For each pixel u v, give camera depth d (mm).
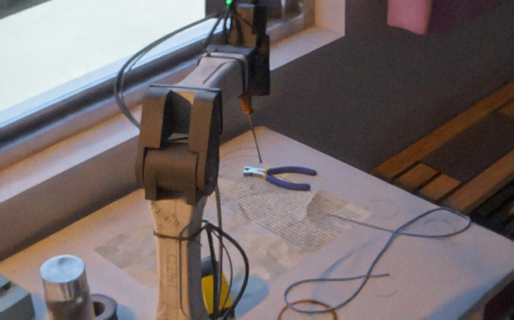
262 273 1602
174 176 1145
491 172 2414
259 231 1706
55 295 1297
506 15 2711
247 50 1341
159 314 1224
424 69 2481
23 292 1497
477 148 2514
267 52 1544
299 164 1895
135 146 1823
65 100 1816
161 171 1148
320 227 1709
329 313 1508
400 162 2471
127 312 1526
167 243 1184
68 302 1305
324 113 2228
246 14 1391
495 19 2670
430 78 2520
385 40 2303
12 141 1734
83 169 1746
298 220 1730
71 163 1731
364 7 2193
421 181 2391
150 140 1152
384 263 1613
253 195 1805
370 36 2251
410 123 2526
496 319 1918
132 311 1528
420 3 2077
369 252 1641
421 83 2495
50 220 1731
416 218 1717
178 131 1192
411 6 2097
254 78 1357
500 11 2676
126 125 1845
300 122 2173
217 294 1260
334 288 1561
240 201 1790
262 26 1418
